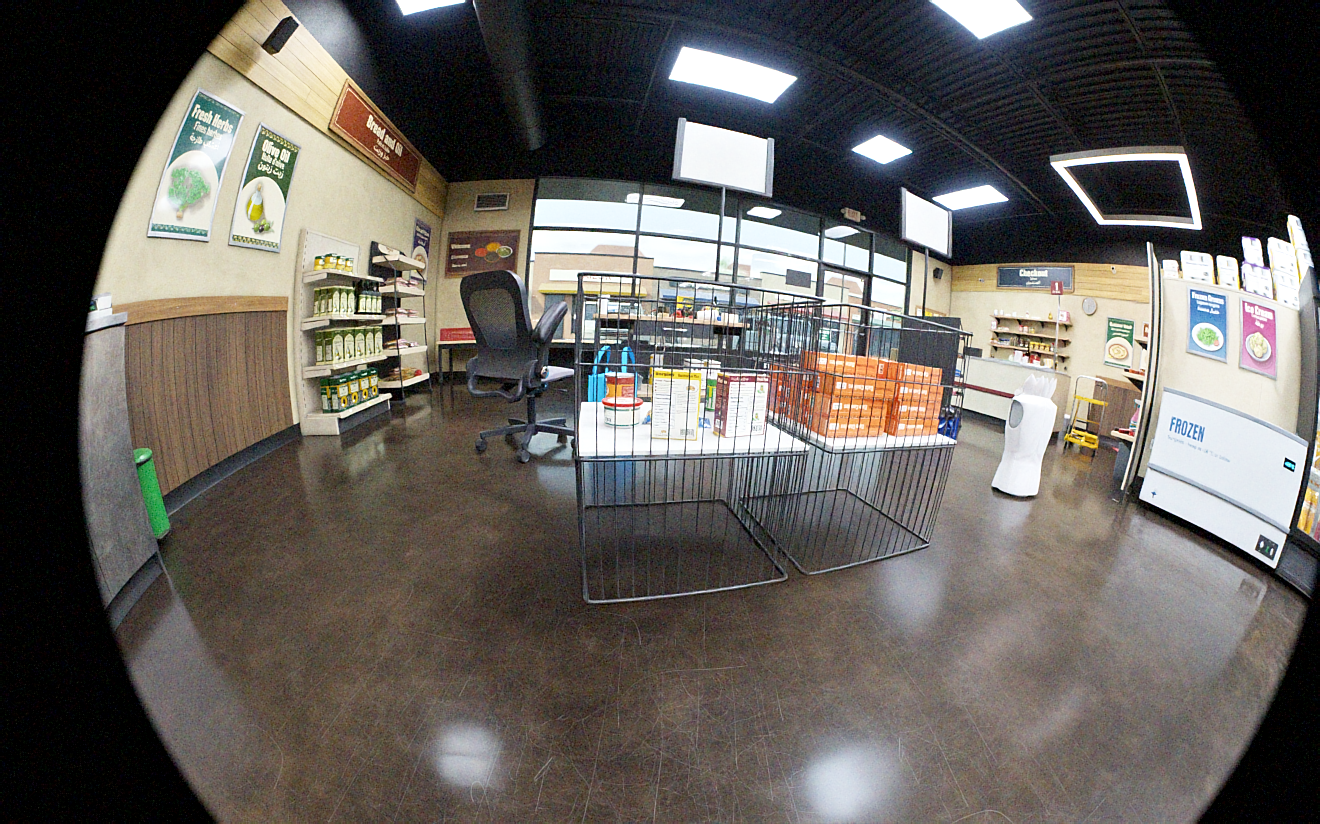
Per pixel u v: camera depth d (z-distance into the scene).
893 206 6.042
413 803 0.278
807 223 6.626
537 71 2.360
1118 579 0.852
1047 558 1.099
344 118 1.340
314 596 0.617
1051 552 1.138
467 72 2.733
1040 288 4.832
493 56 1.835
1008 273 5.457
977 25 1.213
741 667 0.736
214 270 0.669
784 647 0.800
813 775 0.467
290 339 1.559
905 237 0.897
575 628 0.806
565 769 0.448
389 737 0.378
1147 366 1.354
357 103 1.396
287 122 0.779
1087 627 0.679
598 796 0.409
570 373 2.030
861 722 0.574
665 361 5.620
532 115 3.004
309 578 0.668
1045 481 2.029
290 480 1.153
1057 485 1.949
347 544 0.884
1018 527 1.383
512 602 0.853
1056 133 2.528
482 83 3.128
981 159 3.418
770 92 3.025
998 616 0.833
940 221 0.925
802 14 2.198
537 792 0.390
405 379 3.132
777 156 4.833
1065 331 4.498
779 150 5.187
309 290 1.645
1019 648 0.690
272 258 1.183
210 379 0.794
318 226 1.597
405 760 0.350
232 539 0.610
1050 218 4.301
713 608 0.935
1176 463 1.196
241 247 0.851
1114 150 1.541
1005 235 5.361
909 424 1.162
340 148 1.497
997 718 0.503
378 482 1.361
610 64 3.234
